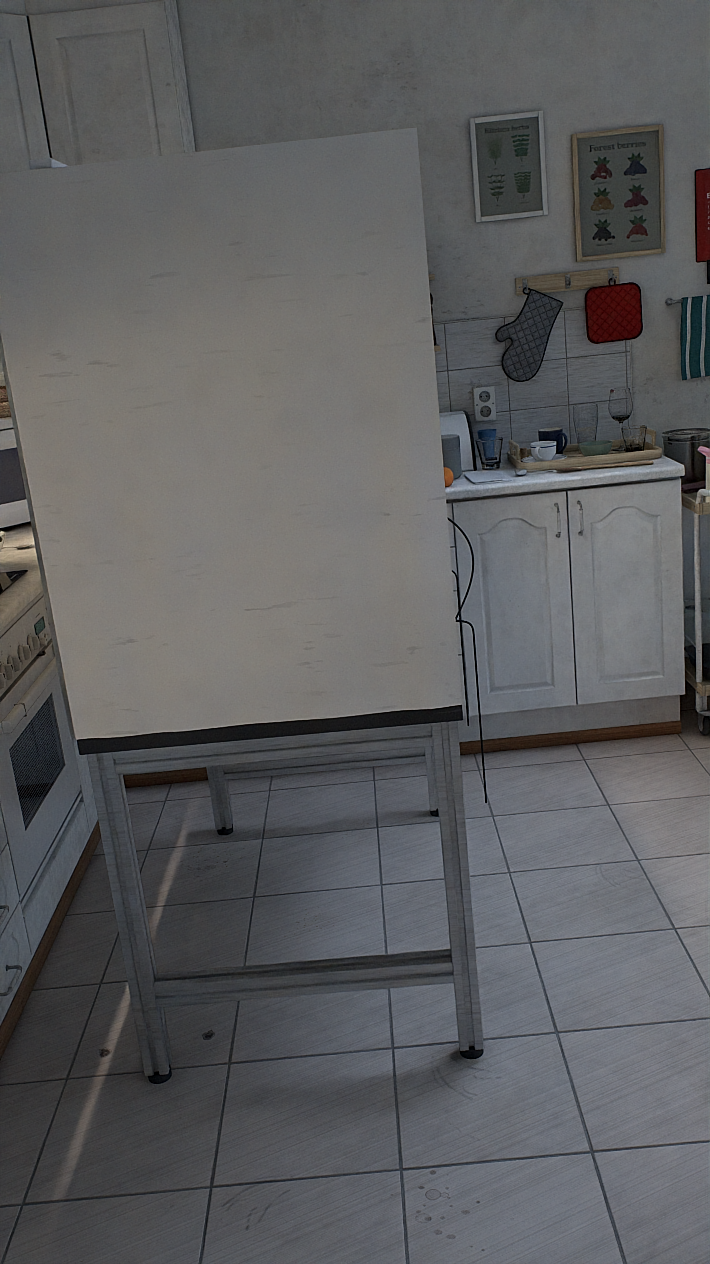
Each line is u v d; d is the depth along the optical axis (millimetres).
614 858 2956
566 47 3612
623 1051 2218
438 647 1979
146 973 2194
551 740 3707
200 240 1793
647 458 3529
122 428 1877
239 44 3598
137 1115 2182
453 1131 2054
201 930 2818
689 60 3627
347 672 1993
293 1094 2195
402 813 3342
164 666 1995
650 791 3315
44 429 1880
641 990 2400
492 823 3220
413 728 2043
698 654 3557
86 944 2810
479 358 3876
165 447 1885
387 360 1841
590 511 3432
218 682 2005
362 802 3444
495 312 3841
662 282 3820
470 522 3437
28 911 2489
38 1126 2181
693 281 3820
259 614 1968
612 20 3591
